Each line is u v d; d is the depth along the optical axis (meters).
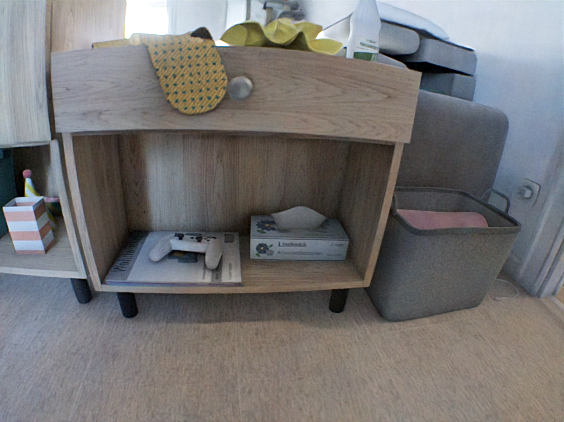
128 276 0.547
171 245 0.631
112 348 0.524
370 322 0.673
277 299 0.732
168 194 0.698
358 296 0.763
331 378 0.522
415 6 1.352
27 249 0.575
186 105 0.395
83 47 0.482
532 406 0.415
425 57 0.922
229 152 0.681
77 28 0.441
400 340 0.619
